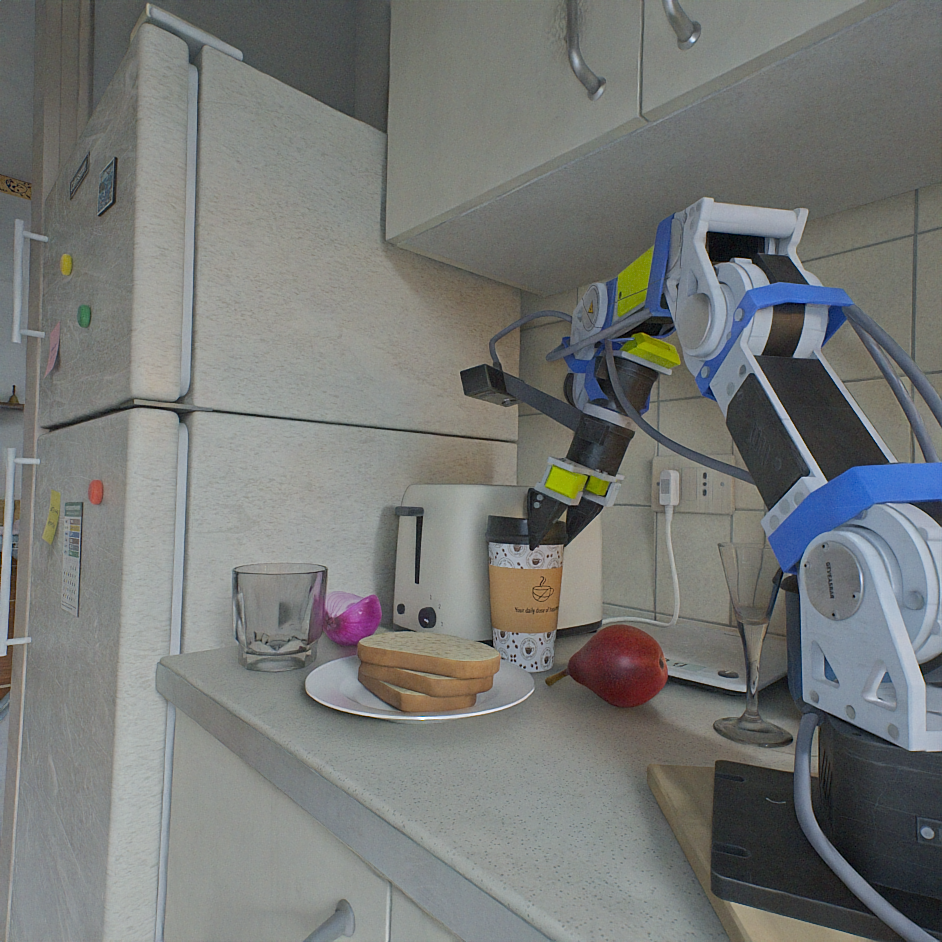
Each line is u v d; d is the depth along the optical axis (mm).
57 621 920
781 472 348
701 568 858
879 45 479
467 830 340
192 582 718
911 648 266
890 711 268
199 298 725
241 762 551
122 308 717
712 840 295
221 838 575
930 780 262
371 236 880
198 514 722
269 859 504
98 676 735
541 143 654
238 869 546
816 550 309
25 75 2653
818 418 360
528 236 833
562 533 650
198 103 739
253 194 767
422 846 335
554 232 818
